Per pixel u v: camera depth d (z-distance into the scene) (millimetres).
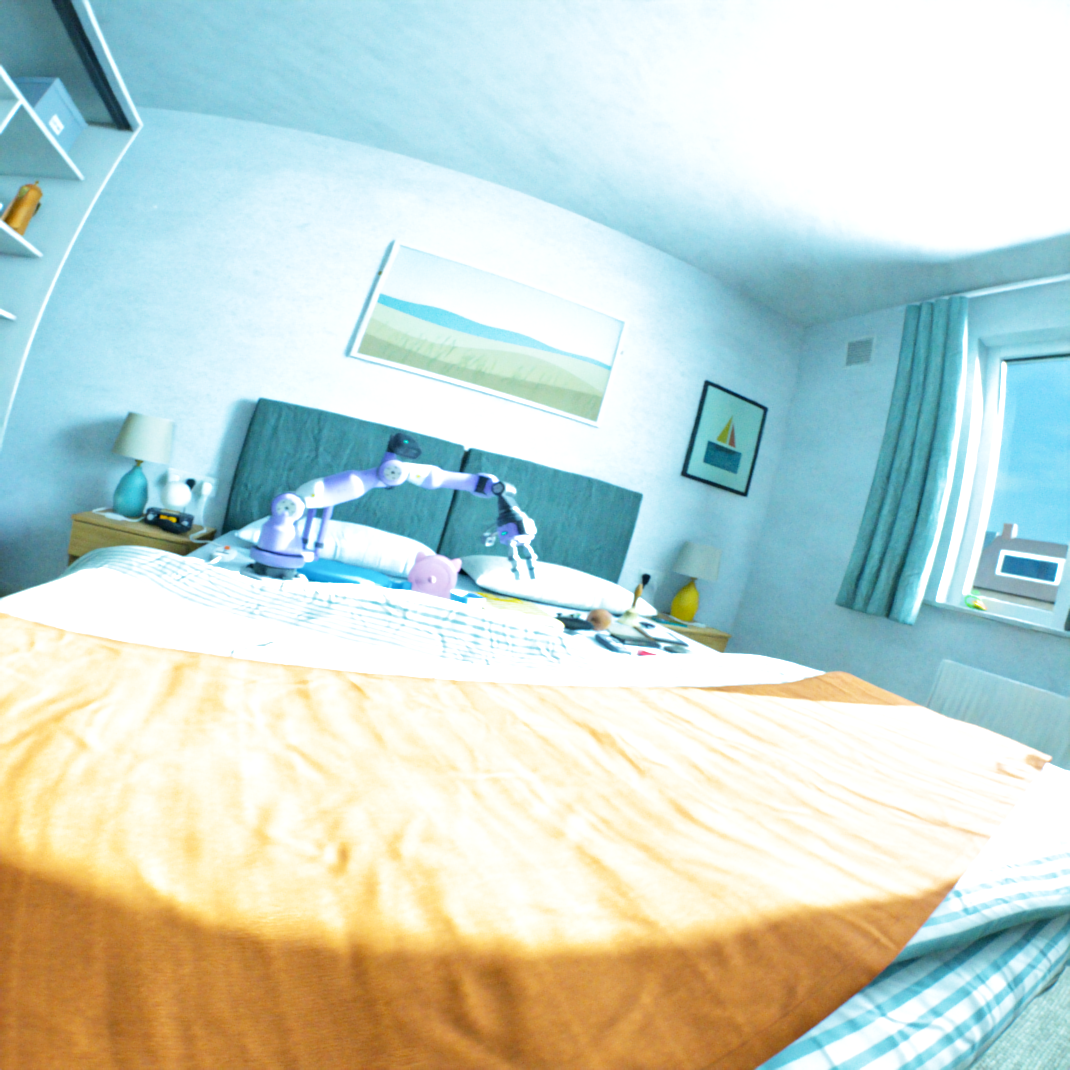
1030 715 1135
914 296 1891
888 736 683
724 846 322
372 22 1034
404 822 294
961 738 712
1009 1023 150
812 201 1543
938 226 1363
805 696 877
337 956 172
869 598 1802
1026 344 1471
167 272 1647
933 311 1666
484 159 1816
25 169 1107
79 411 1622
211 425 1811
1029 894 238
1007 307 1476
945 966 207
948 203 1219
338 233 1839
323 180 1773
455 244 1995
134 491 1587
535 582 1730
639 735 554
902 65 754
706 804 403
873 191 1345
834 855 322
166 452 1634
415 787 350
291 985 152
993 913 223
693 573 2321
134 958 133
